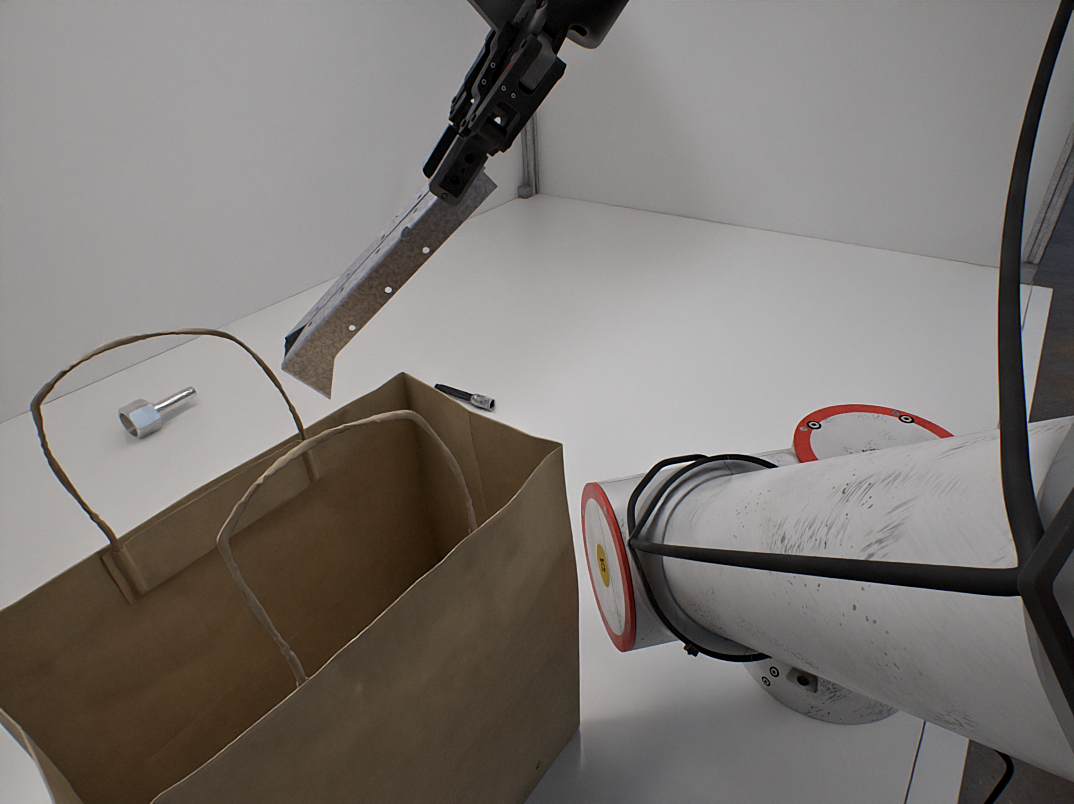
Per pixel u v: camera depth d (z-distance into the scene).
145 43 0.924
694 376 0.945
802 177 1.337
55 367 0.955
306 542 0.418
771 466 0.388
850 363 0.956
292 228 1.202
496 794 0.427
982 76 1.096
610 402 0.899
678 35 1.345
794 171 1.340
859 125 1.234
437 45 1.347
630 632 0.408
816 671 0.246
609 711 0.528
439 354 1.032
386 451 0.443
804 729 0.509
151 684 0.358
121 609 0.325
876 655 0.189
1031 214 1.147
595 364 0.985
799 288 1.177
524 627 0.368
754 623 0.269
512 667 0.376
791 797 0.469
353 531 0.449
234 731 0.416
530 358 1.009
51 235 0.902
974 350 0.972
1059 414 2.332
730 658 0.366
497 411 0.892
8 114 0.826
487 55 0.411
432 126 1.402
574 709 0.495
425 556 0.520
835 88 1.228
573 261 1.330
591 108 1.534
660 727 0.516
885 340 1.008
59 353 0.954
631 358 0.996
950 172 1.186
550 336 1.066
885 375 0.926
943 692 0.167
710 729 0.513
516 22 0.397
